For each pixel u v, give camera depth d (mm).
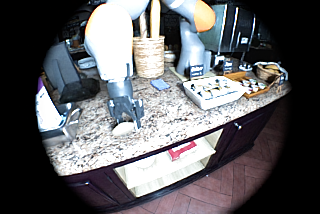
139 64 774
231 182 1004
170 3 507
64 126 333
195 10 546
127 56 301
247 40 967
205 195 933
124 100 343
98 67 292
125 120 458
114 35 258
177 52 1205
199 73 675
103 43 257
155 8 568
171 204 887
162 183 938
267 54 2743
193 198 920
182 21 678
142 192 877
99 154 333
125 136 392
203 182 1030
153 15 588
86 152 336
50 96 638
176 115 478
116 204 732
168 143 395
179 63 827
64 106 432
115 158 337
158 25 640
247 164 1137
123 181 596
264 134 1454
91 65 1081
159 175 703
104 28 243
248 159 1184
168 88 677
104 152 339
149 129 417
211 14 578
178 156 775
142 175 703
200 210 833
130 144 365
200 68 665
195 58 749
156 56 743
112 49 268
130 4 314
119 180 552
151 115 480
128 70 313
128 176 695
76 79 746
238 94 515
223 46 909
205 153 822
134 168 740
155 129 416
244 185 960
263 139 1387
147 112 497
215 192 946
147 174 708
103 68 285
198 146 874
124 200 744
